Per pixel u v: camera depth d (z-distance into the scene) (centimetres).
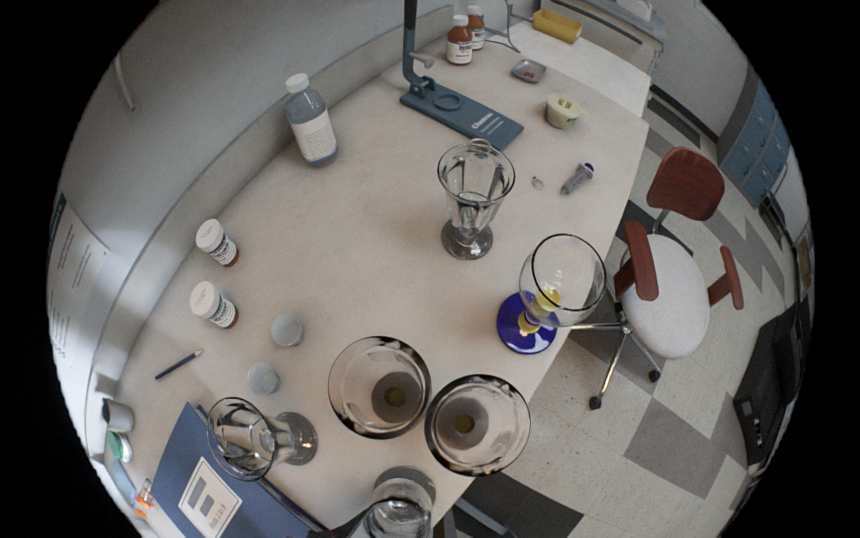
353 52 57.7
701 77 155.4
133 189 33.5
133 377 41.2
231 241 48.4
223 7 26.7
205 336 45.1
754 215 165.8
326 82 57.6
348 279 48.6
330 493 36.8
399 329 45.7
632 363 129.1
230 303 44.8
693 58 146.1
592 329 124.2
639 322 84.4
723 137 174.9
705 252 150.8
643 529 93.7
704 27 98.3
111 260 34.0
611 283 144.3
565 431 119.8
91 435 26.3
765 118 89.8
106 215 29.4
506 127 58.4
